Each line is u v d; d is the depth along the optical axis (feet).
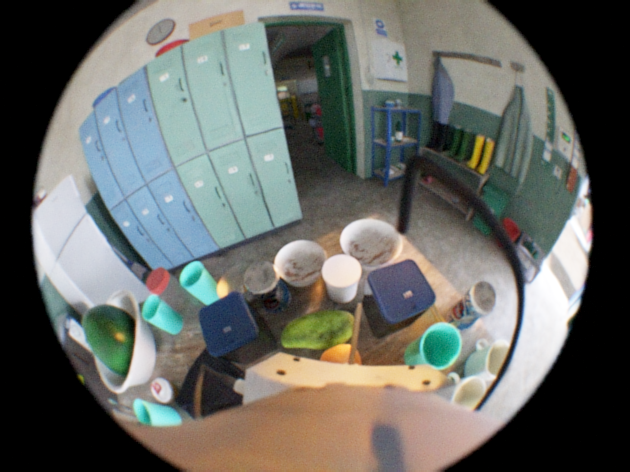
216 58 2.141
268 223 5.037
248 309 0.829
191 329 1.036
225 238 4.706
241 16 1.743
